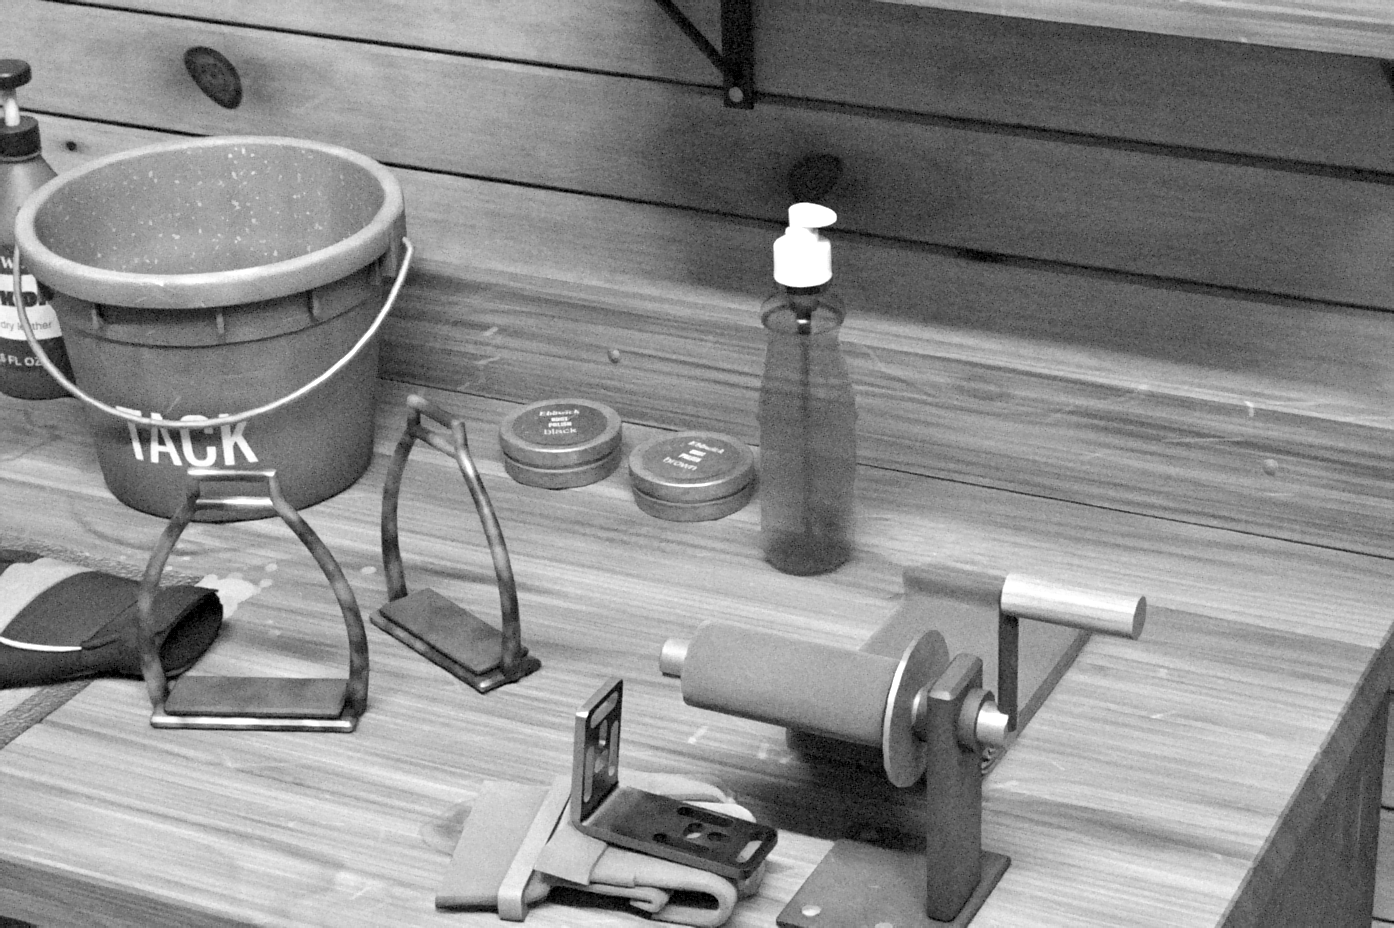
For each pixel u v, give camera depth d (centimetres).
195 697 179.9
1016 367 197.7
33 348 200.5
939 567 187.8
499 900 160.6
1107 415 196.3
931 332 202.1
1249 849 164.8
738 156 202.7
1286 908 181.6
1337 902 194.5
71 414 217.5
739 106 199.8
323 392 199.5
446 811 170.8
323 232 211.2
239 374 195.6
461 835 165.9
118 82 222.5
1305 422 190.4
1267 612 186.9
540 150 209.2
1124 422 195.9
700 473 199.8
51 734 179.6
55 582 188.9
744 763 174.1
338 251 193.5
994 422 200.1
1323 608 187.1
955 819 156.0
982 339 200.7
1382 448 188.9
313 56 214.1
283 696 179.7
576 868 159.7
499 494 204.4
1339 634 184.3
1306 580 190.2
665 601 190.8
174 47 219.0
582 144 207.6
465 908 162.6
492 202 212.9
